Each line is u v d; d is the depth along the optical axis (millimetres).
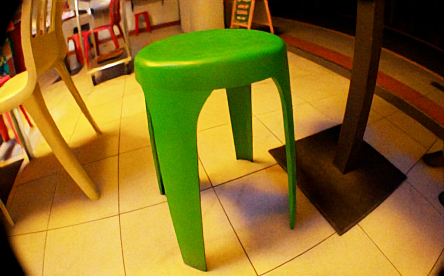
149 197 682
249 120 684
